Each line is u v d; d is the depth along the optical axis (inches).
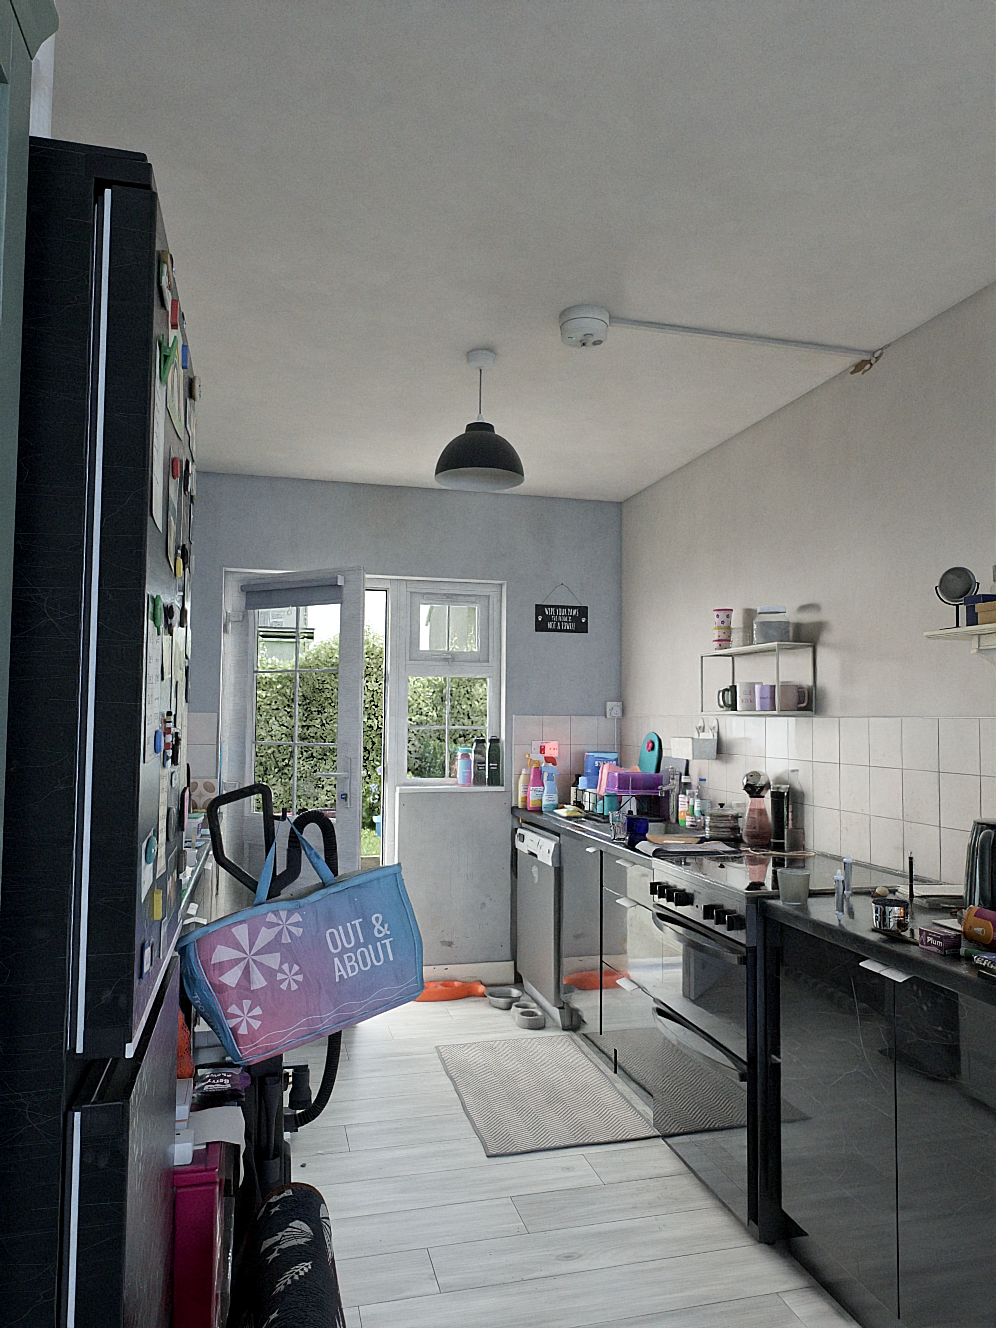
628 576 192.32
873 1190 76.67
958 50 63.32
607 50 63.61
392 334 111.35
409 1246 93.36
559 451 159.83
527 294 100.49
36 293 38.32
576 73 65.91
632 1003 127.28
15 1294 36.29
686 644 165.17
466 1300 84.81
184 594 56.57
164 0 59.50
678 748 155.14
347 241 89.57
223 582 175.19
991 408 96.57
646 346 114.29
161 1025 49.53
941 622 103.01
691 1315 82.96
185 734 60.27
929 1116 70.51
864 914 86.51
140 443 39.09
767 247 90.02
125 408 39.01
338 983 80.29
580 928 147.81
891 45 62.91
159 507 42.82
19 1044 36.76
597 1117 123.28
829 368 120.94
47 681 37.69
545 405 136.27
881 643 112.96
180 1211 60.47
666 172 77.79
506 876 186.02
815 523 127.12
